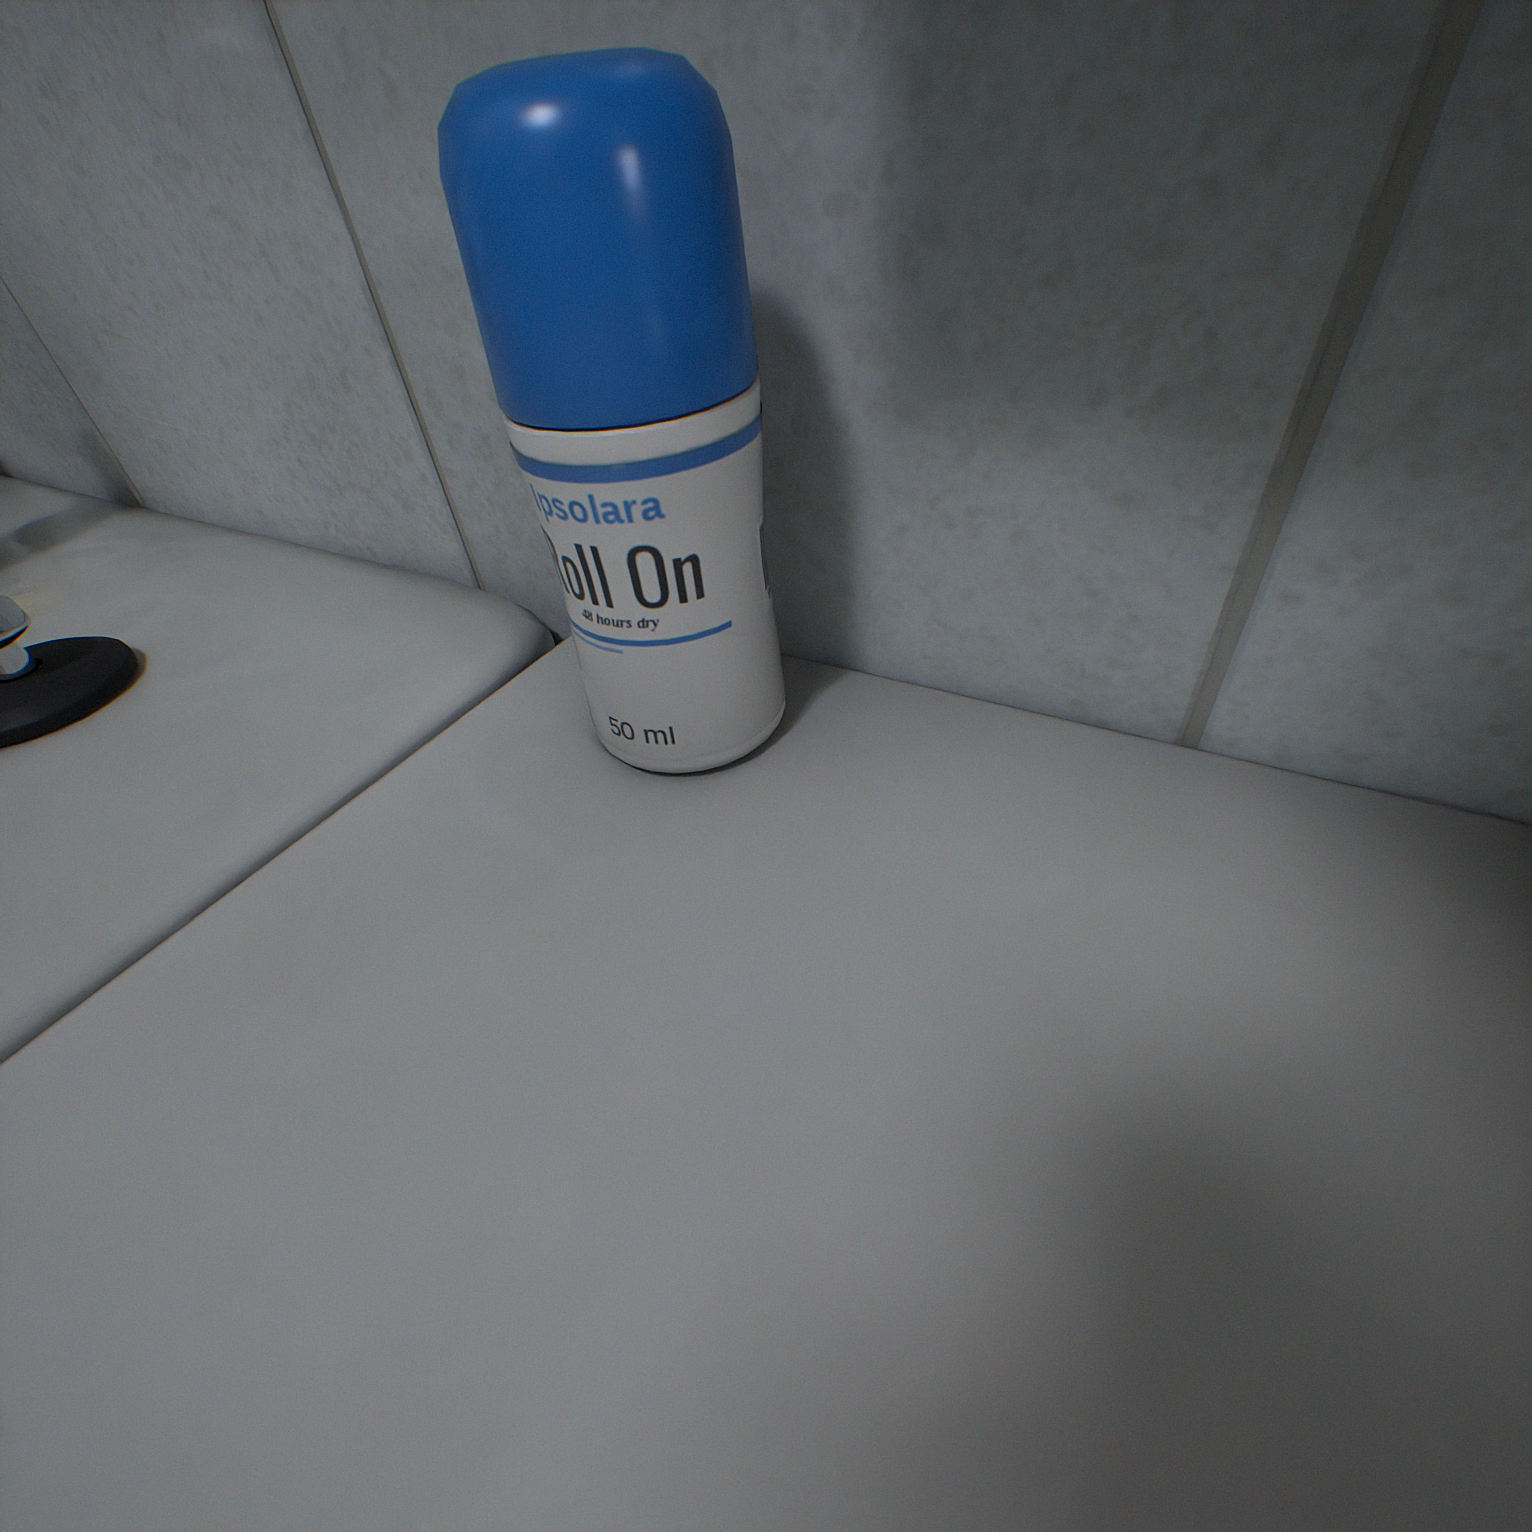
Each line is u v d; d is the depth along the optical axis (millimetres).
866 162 117
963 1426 76
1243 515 121
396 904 136
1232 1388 76
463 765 164
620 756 155
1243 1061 101
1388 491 110
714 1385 81
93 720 192
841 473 151
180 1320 90
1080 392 122
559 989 119
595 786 155
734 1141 99
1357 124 90
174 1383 85
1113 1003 108
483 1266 91
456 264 167
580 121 87
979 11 101
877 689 170
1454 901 115
